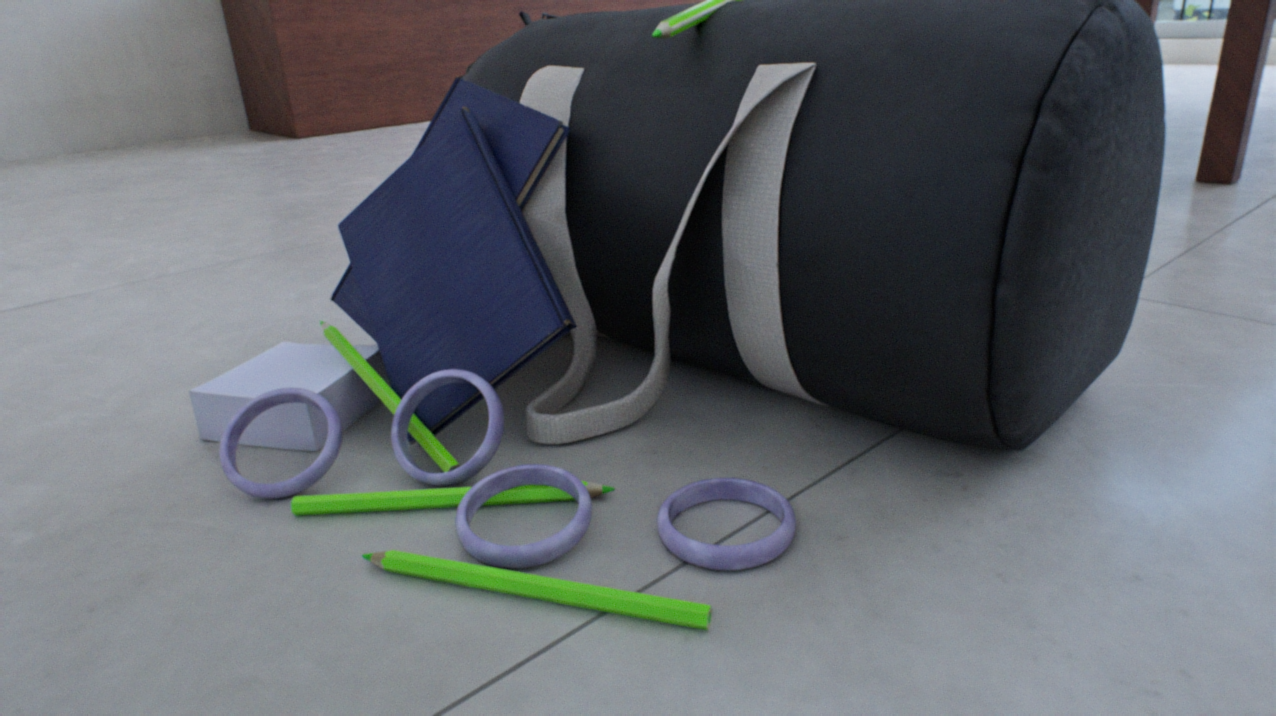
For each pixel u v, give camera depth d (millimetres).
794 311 446
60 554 418
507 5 2378
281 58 2012
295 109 2065
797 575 373
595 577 380
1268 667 306
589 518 405
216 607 373
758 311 463
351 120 2166
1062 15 380
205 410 519
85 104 2106
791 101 431
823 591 362
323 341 692
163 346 702
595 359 624
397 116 2247
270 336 711
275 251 995
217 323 752
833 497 431
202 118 2297
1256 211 931
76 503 465
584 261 555
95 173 1727
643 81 510
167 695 323
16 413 587
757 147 437
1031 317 374
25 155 2050
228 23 2230
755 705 304
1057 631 331
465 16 2301
